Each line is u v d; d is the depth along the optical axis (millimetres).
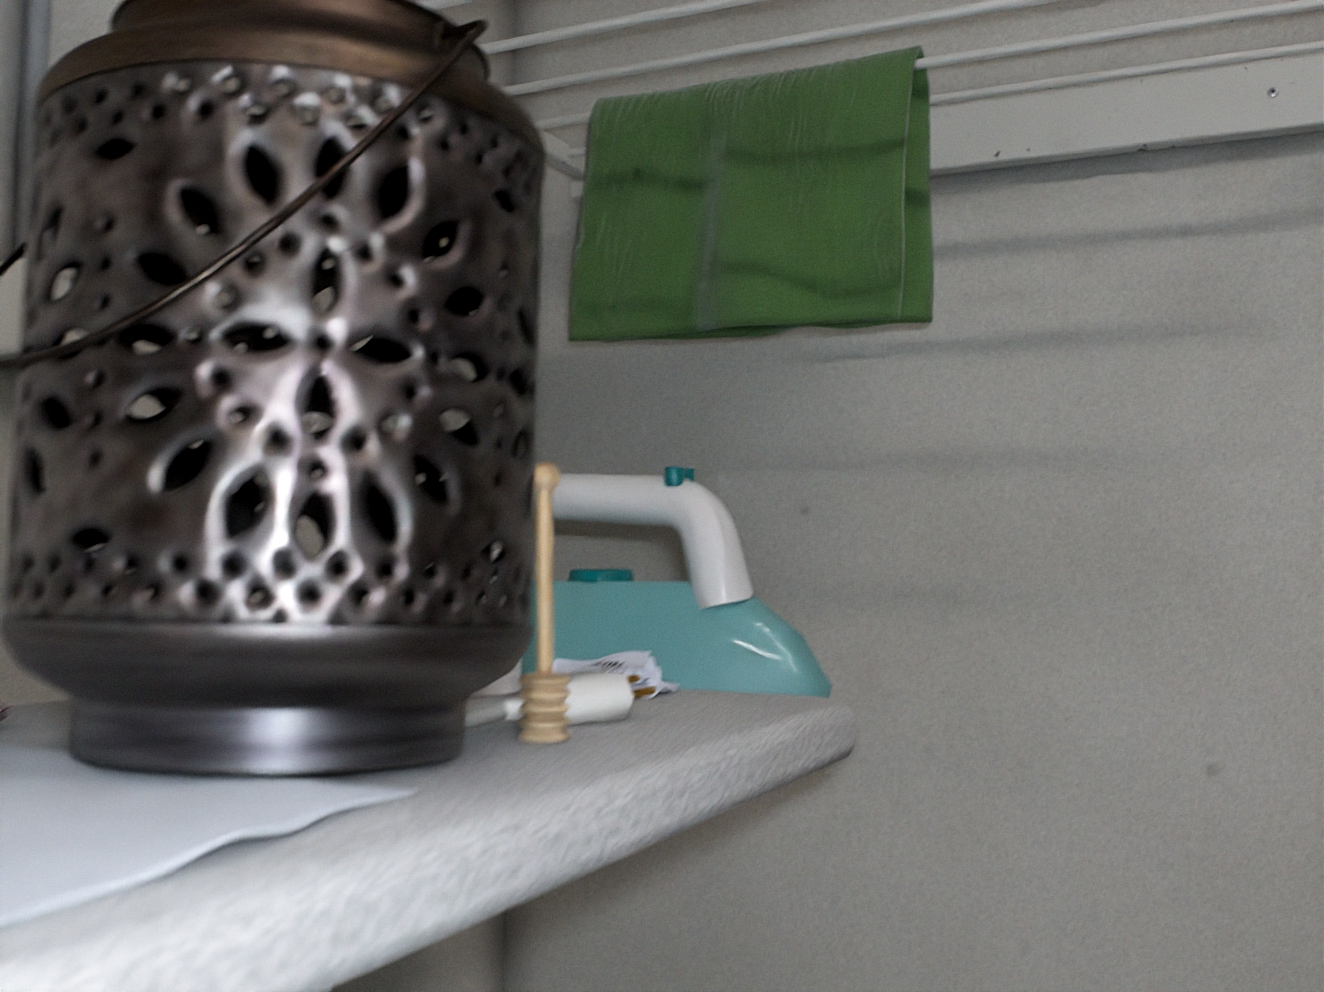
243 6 409
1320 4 836
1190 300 1045
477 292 542
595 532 1274
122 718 398
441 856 334
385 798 380
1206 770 1023
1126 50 1075
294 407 381
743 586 770
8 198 801
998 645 1099
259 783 391
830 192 964
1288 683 1000
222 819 331
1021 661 1090
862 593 1154
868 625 1150
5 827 334
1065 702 1073
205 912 266
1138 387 1059
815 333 1184
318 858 308
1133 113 1049
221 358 378
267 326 383
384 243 397
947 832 1111
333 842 326
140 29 393
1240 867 1009
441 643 402
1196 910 1022
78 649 379
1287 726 999
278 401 380
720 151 1001
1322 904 982
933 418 1133
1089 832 1060
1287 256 1014
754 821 1188
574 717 553
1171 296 1051
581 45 1307
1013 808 1088
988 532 1107
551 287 1309
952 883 1107
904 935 1123
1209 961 1015
